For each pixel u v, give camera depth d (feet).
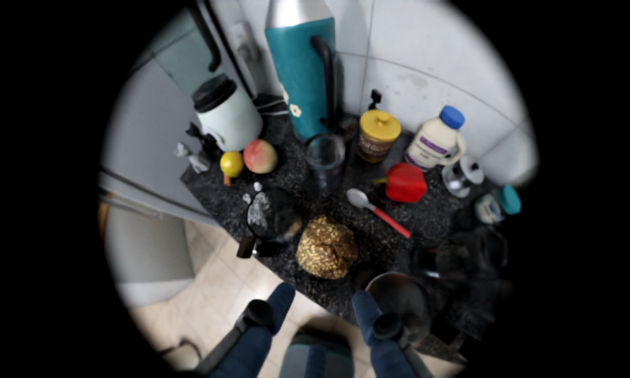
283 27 0.426
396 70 0.795
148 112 0.778
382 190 0.948
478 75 0.483
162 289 2.361
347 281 0.744
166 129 1.003
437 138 0.689
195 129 1.012
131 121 0.668
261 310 0.169
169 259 2.750
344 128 0.747
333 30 0.504
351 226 0.871
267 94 1.628
